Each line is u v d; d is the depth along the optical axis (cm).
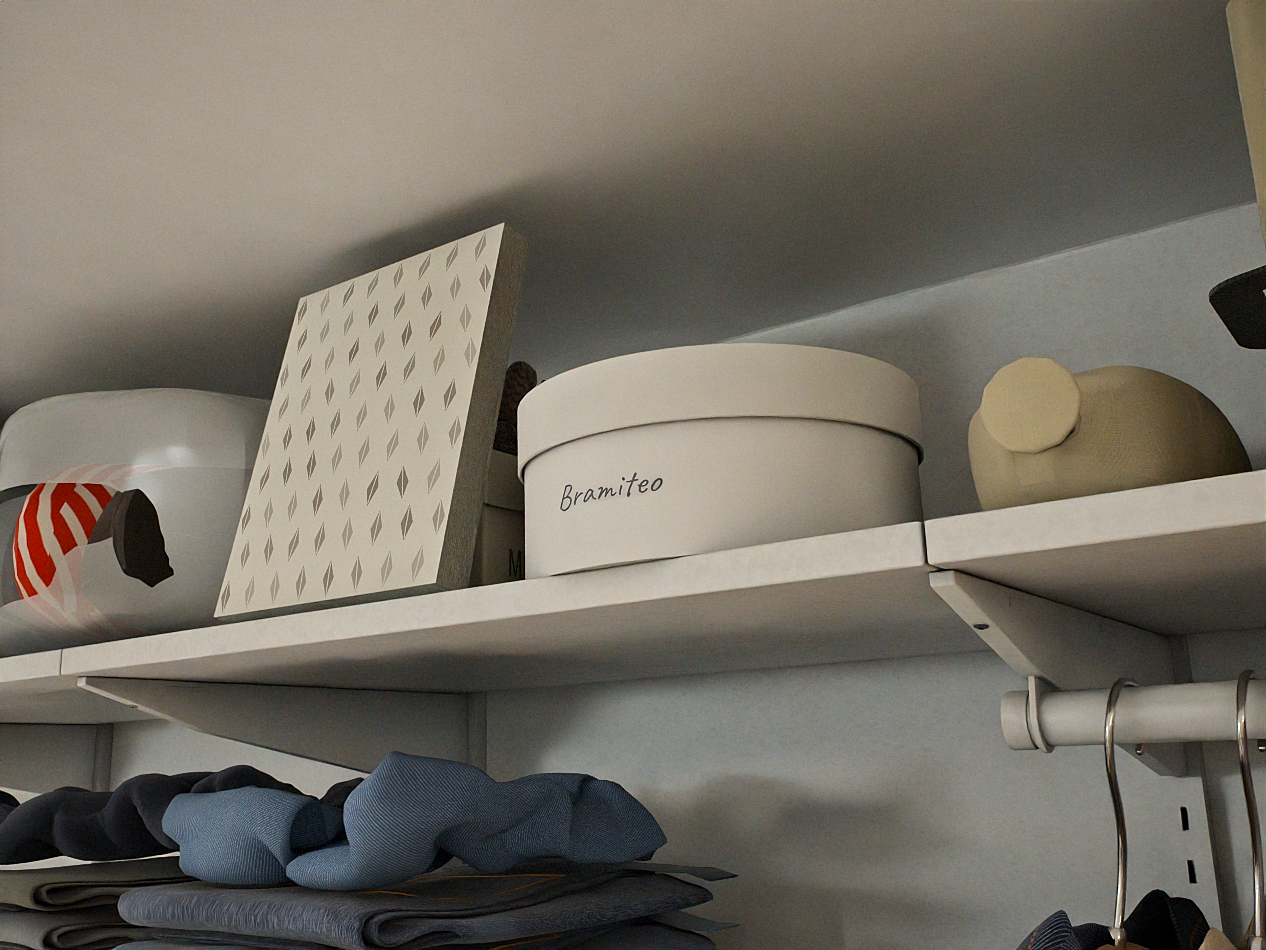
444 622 61.2
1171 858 75.6
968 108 68.5
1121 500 42.8
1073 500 43.8
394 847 66.3
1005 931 82.3
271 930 67.5
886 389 57.8
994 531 45.3
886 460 57.3
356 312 78.3
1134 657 69.4
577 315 97.8
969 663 87.1
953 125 70.3
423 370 71.1
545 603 57.5
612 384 56.2
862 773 90.3
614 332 101.8
